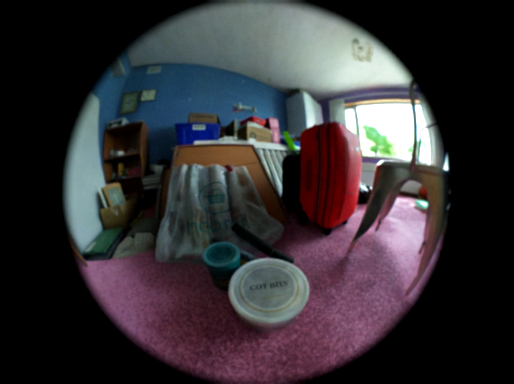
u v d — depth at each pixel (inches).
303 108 77.84
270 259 12.34
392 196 15.05
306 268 14.94
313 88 74.07
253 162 39.32
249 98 71.40
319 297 9.43
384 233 17.22
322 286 10.98
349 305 6.74
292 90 80.70
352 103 65.12
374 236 17.78
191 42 22.81
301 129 85.21
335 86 61.80
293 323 6.90
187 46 24.72
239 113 70.10
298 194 29.23
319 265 14.97
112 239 12.10
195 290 10.93
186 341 3.78
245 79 65.41
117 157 27.03
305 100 74.98
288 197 32.53
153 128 42.52
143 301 6.08
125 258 11.46
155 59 22.85
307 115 78.31
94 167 13.13
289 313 5.67
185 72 41.31
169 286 10.31
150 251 16.18
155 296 7.76
